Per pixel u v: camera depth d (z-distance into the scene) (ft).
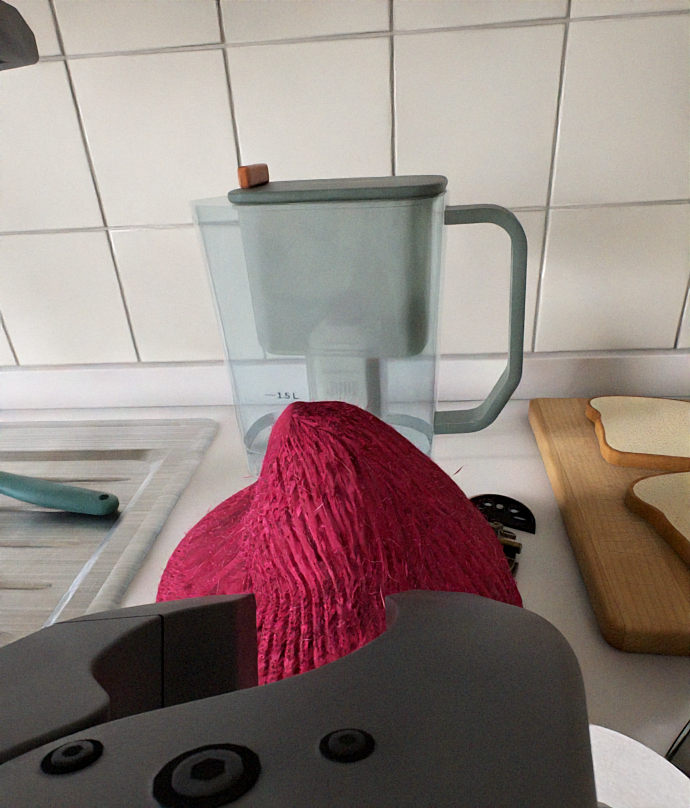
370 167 1.715
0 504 1.595
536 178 1.700
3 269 1.944
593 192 1.708
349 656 0.209
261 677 0.665
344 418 0.715
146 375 2.041
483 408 1.485
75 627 0.264
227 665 0.337
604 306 1.868
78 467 1.758
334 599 0.654
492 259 1.821
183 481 1.609
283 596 0.669
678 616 1.016
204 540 0.838
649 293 1.839
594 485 1.394
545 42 1.540
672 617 1.015
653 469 1.443
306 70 1.607
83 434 1.915
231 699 0.178
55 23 1.598
